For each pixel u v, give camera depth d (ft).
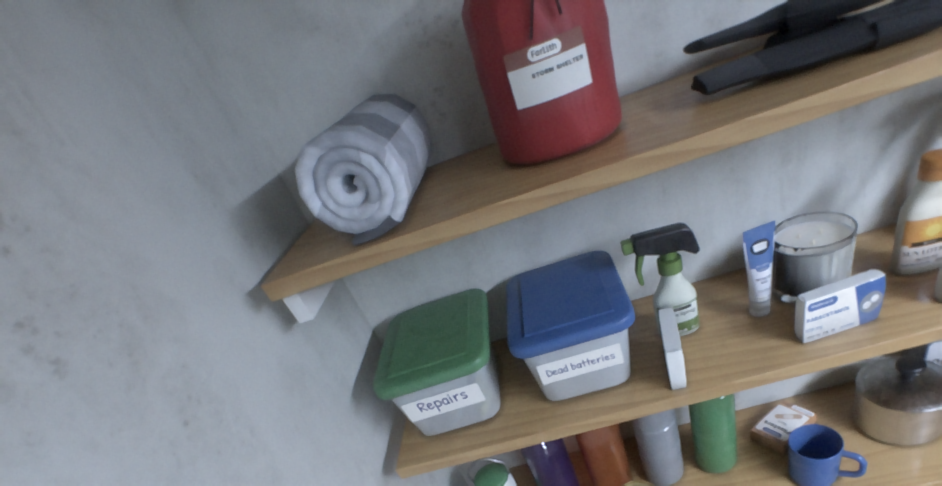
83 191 1.257
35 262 1.099
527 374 2.491
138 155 1.457
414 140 1.761
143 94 1.541
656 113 1.707
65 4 1.355
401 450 2.352
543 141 1.591
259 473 1.596
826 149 2.242
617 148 1.544
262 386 1.721
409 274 2.543
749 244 2.067
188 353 1.442
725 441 2.770
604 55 1.514
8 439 0.965
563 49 1.420
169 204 1.522
